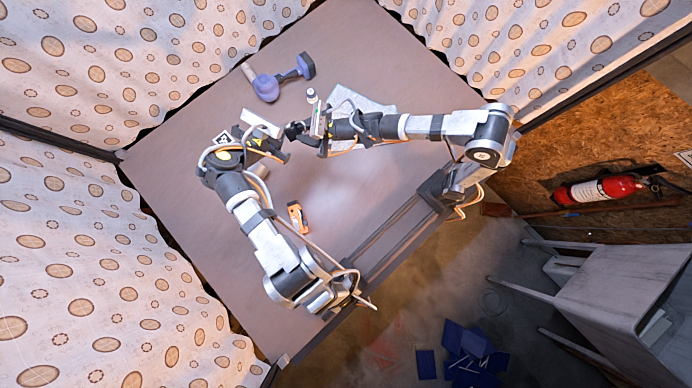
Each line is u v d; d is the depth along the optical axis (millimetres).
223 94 872
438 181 748
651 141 813
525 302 1585
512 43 675
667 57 598
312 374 1505
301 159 829
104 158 769
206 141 840
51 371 338
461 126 390
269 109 862
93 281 475
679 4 420
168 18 636
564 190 1121
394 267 768
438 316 1568
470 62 826
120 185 785
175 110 1824
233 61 879
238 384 592
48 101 593
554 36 592
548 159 1180
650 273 853
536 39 626
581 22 547
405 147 838
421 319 1565
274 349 722
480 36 727
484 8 673
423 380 1501
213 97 870
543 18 588
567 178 1172
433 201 777
